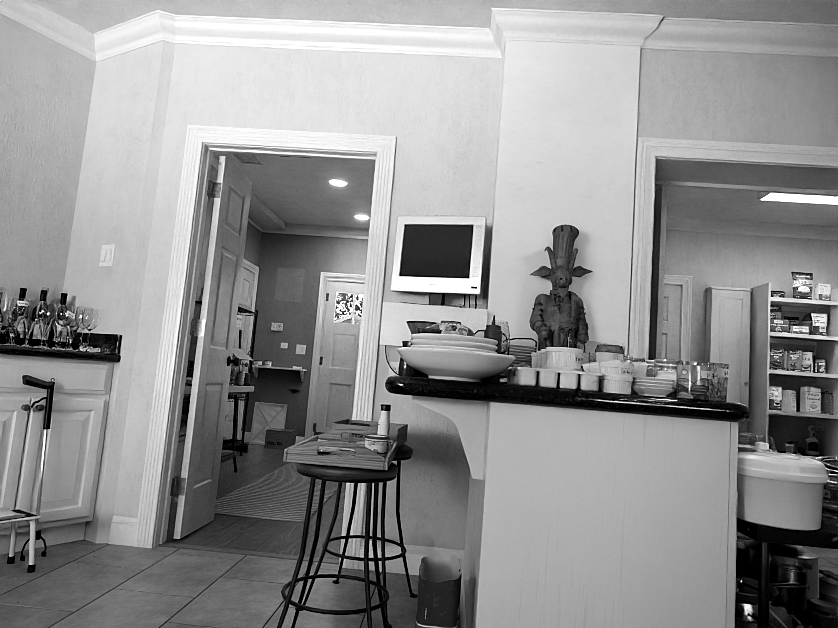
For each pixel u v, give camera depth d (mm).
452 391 1621
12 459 2690
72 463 2919
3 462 2665
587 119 2950
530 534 1599
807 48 2934
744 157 2896
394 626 2281
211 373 3395
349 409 7412
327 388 7458
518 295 2871
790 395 5577
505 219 2916
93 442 3006
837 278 5989
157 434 3047
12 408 2688
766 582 1579
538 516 1603
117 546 2972
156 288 3153
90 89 3560
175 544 3063
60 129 3416
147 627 2103
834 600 1976
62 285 3435
